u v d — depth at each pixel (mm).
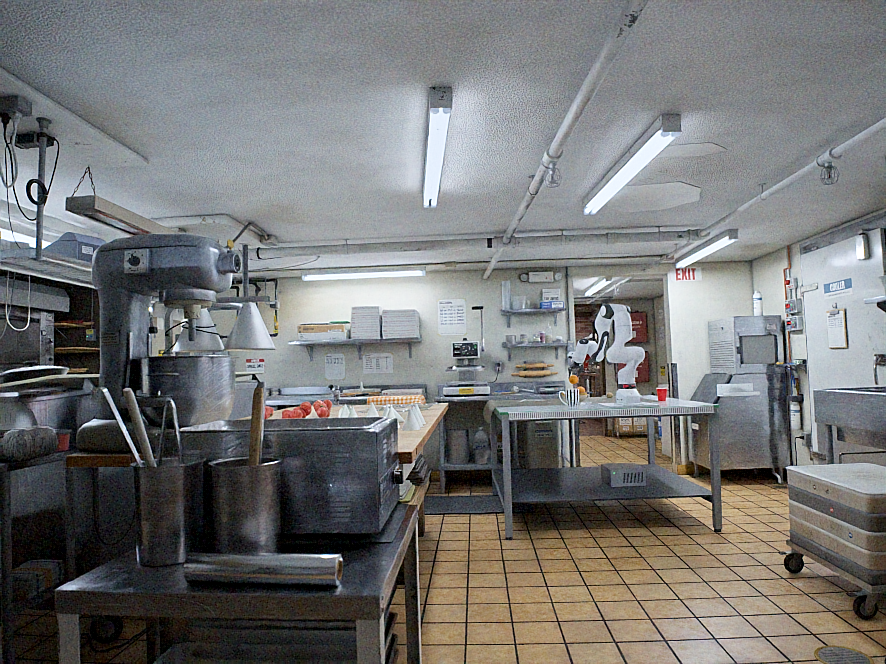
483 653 2159
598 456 6764
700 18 1574
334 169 2730
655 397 4599
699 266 5570
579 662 2062
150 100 1957
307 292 5761
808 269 4497
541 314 5624
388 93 1988
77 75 1760
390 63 1788
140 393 1821
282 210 3391
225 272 2057
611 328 8694
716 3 1504
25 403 2302
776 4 1505
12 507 2244
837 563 2452
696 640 2182
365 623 1035
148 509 1211
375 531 1359
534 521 4022
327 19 1544
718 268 5559
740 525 3700
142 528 1215
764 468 5383
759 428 4883
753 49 1736
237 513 1196
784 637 2157
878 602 2404
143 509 1215
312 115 2139
